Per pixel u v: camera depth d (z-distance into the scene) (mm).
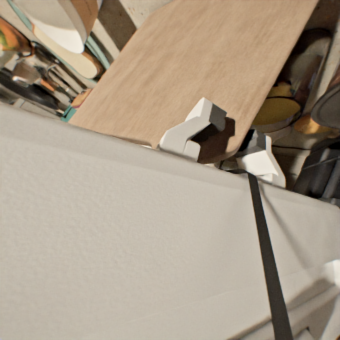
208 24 96
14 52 337
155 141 73
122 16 180
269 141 62
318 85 184
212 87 70
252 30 74
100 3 165
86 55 250
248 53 69
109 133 98
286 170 401
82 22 150
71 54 256
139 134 82
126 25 190
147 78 104
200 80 77
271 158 58
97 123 112
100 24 201
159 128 76
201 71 79
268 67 60
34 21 155
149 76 104
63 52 258
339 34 131
